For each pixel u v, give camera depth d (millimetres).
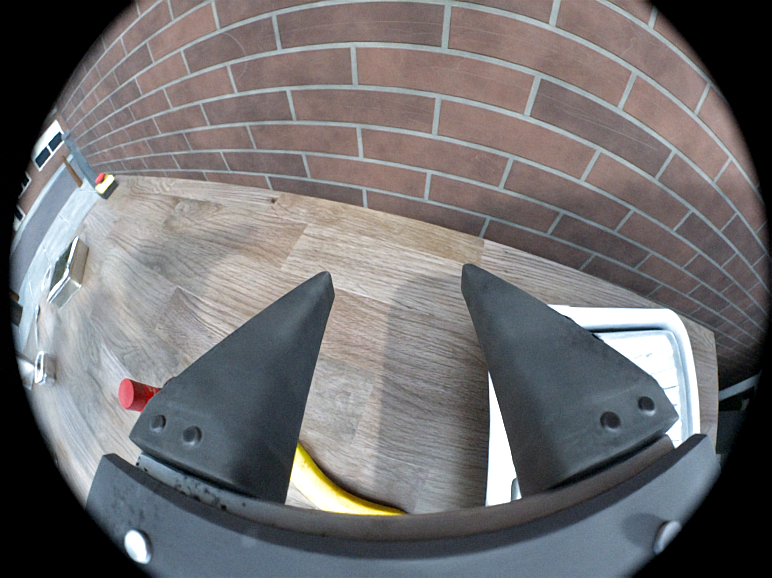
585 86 185
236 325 304
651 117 163
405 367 284
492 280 87
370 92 288
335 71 268
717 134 101
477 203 402
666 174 205
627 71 138
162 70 255
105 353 262
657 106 146
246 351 59
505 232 434
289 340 65
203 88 303
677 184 203
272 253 358
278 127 369
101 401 219
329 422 252
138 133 413
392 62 244
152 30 167
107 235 400
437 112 291
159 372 262
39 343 229
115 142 450
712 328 357
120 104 316
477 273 93
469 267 99
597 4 92
